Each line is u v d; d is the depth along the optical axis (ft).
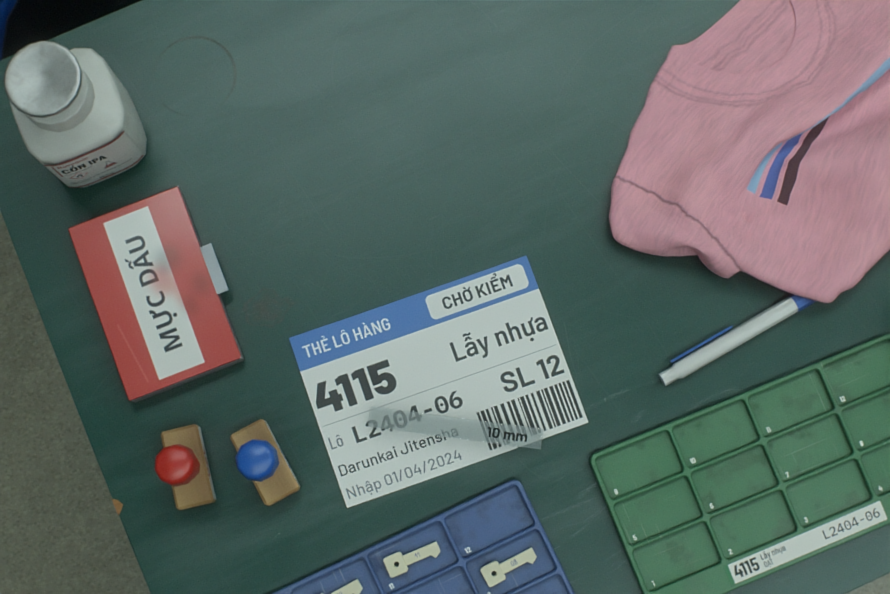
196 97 2.745
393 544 2.594
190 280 2.635
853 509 2.590
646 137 2.718
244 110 2.740
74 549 5.180
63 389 5.278
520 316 2.668
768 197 2.666
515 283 2.678
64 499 5.210
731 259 2.619
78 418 5.260
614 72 2.752
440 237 2.698
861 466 2.603
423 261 2.691
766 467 2.616
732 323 2.670
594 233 2.699
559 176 2.718
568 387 2.645
